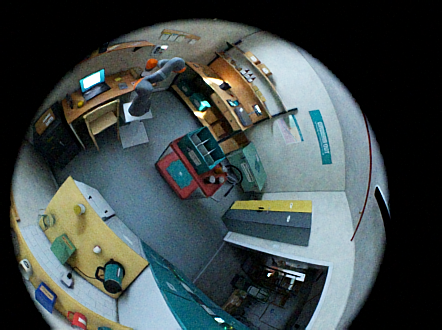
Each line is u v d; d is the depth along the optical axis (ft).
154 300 1.565
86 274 1.573
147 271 2.445
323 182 4.671
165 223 5.841
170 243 6.023
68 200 1.403
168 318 1.147
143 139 4.799
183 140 2.990
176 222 6.206
